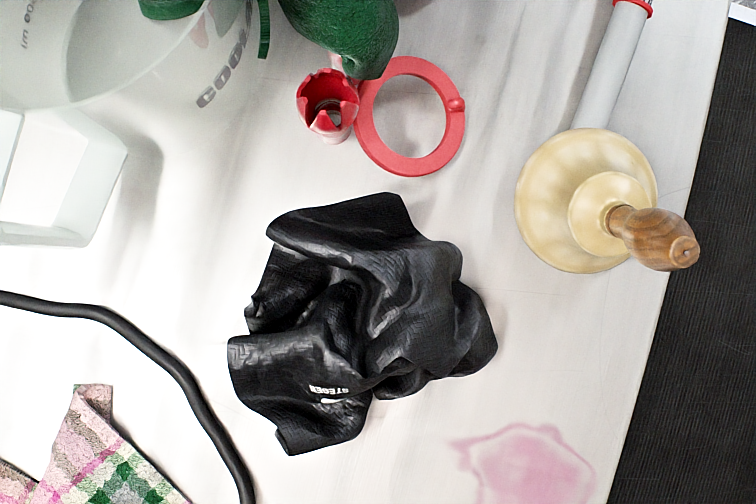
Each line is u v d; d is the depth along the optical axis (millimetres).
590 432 492
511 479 491
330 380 436
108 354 494
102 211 445
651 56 499
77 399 474
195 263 496
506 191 497
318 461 492
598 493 490
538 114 498
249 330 480
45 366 494
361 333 462
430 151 498
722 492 1331
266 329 482
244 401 452
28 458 492
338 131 432
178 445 492
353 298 468
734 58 1355
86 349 494
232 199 497
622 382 493
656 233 342
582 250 450
